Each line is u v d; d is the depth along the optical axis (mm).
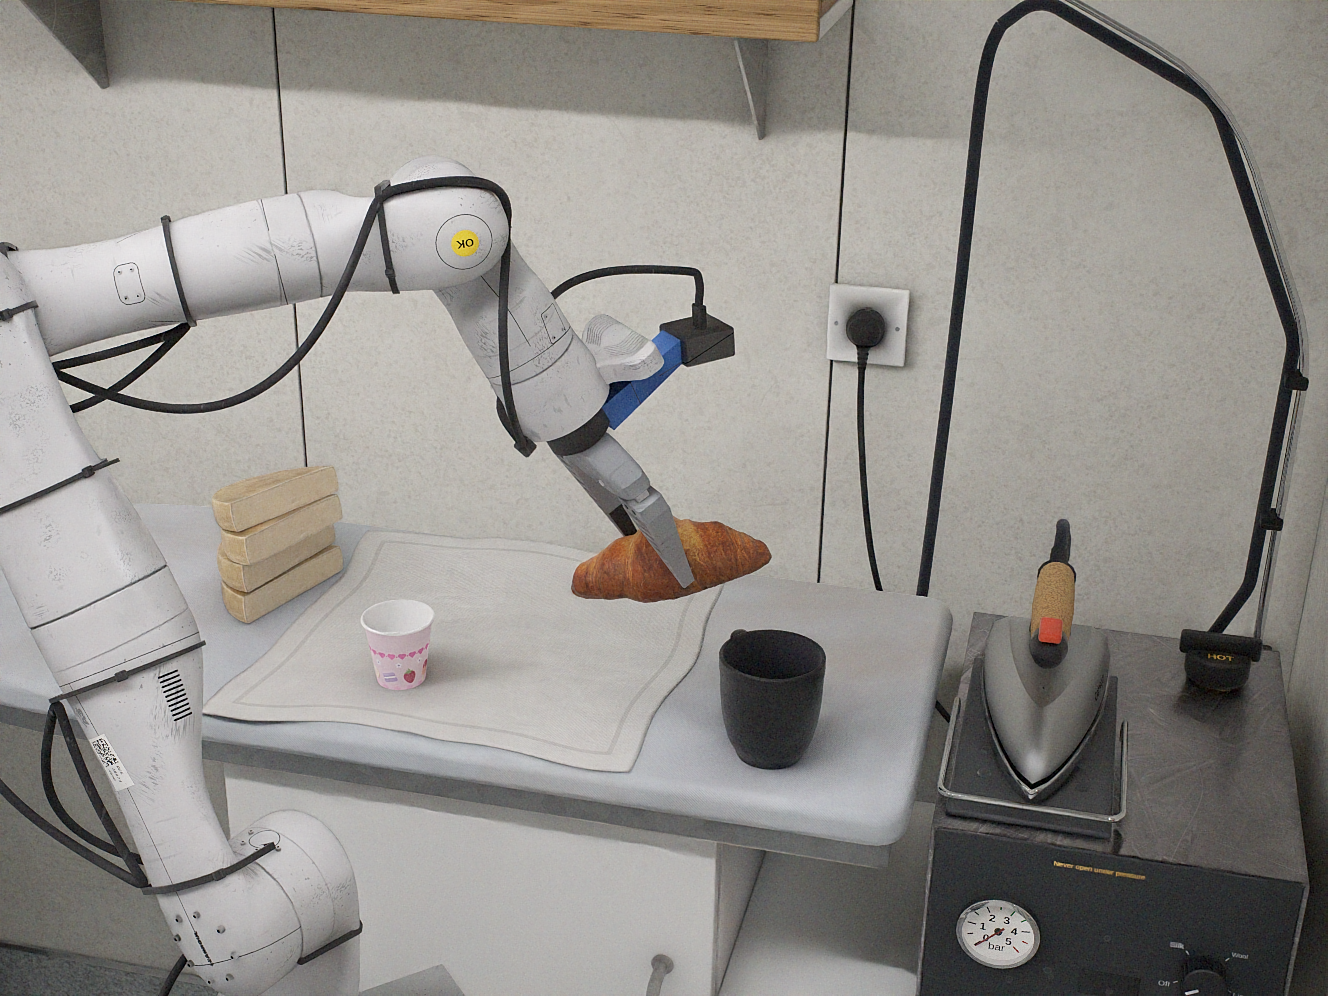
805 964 1645
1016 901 1449
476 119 1847
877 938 1681
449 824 1584
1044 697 1503
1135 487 1834
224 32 1875
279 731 1549
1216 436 1792
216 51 1886
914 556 1926
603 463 1278
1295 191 1680
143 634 1102
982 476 1870
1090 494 1849
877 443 1884
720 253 1841
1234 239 1711
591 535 2012
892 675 1638
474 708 1572
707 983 1586
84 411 2111
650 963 1592
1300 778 1726
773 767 1489
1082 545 1874
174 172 1955
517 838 1572
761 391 1892
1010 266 1773
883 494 1905
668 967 1584
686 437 1935
